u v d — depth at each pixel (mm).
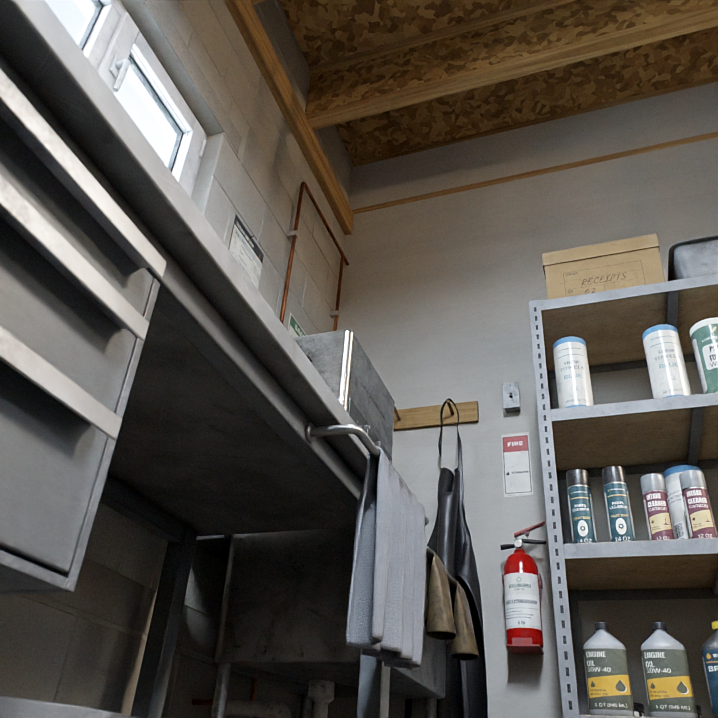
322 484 1417
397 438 2771
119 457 1371
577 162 3218
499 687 2168
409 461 2697
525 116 3461
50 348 630
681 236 2811
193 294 871
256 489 1465
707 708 1956
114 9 1967
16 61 623
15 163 617
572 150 3272
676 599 2127
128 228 707
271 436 1243
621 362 2592
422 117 3509
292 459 1322
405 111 3485
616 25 2740
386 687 1357
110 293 667
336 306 3159
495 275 3035
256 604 1680
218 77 2389
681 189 2934
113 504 1475
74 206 684
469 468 2594
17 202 569
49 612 1387
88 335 680
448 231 3272
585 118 3354
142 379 1099
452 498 2377
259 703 1825
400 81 3040
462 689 2100
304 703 2030
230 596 1715
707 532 1800
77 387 608
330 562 1668
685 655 1689
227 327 944
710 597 2085
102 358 696
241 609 1687
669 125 3146
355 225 3517
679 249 2259
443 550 2279
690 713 1618
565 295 2378
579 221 3033
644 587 2147
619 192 3041
